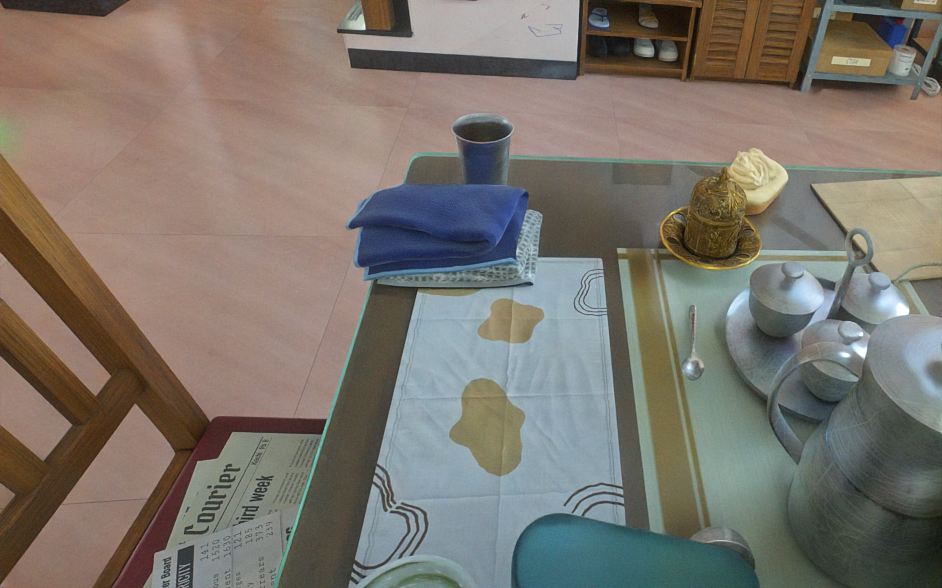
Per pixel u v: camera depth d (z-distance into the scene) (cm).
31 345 63.6
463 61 270.6
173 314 155.5
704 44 283.6
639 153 241.5
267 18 293.9
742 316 70.3
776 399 48.7
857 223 86.6
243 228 182.4
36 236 63.4
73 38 255.7
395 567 43.3
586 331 65.7
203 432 85.9
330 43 281.9
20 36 251.4
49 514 64.9
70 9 270.3
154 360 77.6
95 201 183.4
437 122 240.9
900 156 266.3
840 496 44.6
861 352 59.0
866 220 87.5
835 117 287.2
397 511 48.8
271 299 163.1
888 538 43.5
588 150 238.6
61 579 109.5
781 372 46.1
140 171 196.4
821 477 46.2
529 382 59.7
